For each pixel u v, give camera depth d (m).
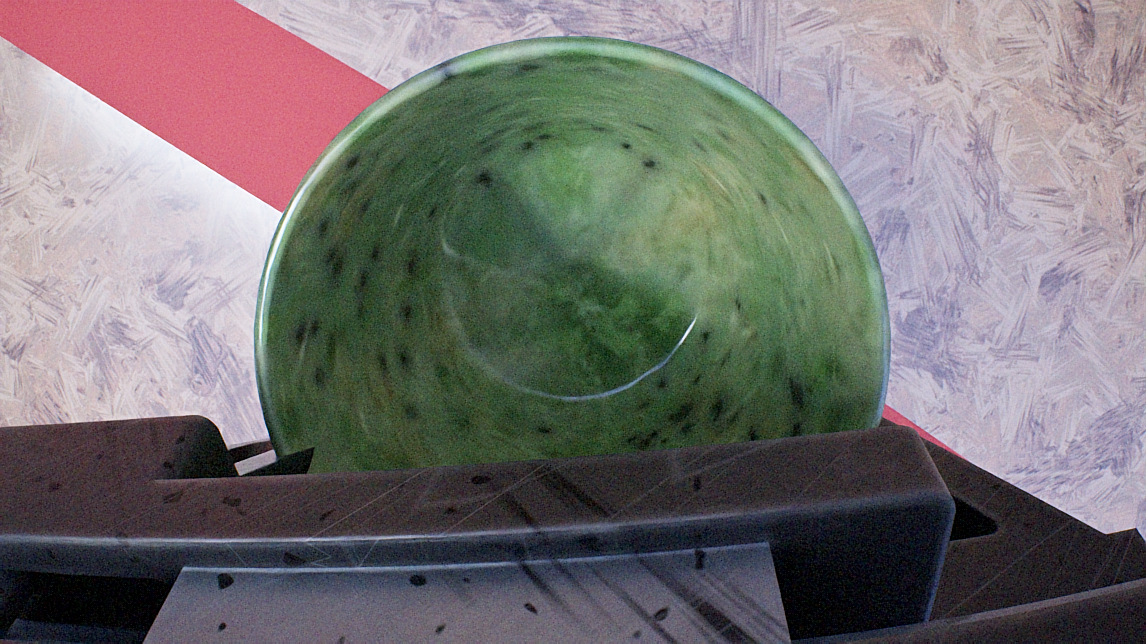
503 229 0.126
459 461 0.110
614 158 0.122
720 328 0.122
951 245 0.177
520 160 0.122
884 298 0.072
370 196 0.088
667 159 0.116
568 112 0.104
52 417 0.193
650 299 0.128
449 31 0.167
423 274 0.122
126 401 0.191
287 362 0.079
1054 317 0.181
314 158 0.175
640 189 0.123
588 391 0.132
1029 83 0.167
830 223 0.075
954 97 0.168
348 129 0.069
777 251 0.098
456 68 0.067
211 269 0.182
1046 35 0.163
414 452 0.103
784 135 0.069
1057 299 0.180
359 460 0.091
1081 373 0.185
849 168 0.173
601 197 0.124
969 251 0.178
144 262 0.182
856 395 0.078
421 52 0.169
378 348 0.106
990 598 0.063
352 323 0.098
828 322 0.085
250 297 0.184
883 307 0.072
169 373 0.189
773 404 0.099
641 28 0.167
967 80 0.167
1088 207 0.174
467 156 0.110
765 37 0.166
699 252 0.125
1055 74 0.166
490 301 0.129
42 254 0.181
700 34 0.167
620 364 0.131
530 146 0.119
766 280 0.105
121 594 0.056
